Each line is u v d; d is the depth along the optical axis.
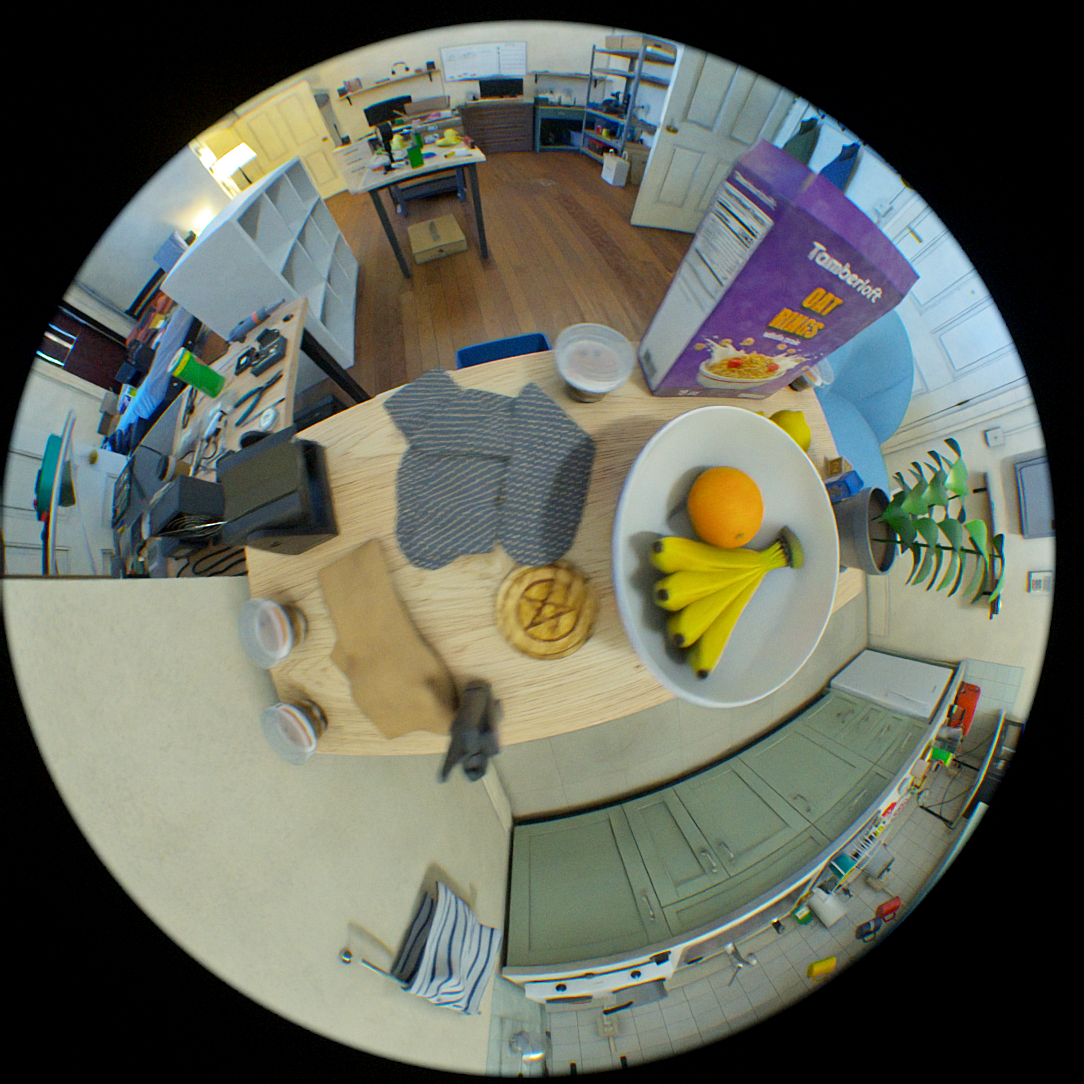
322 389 1.243
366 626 0.266
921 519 0.112
